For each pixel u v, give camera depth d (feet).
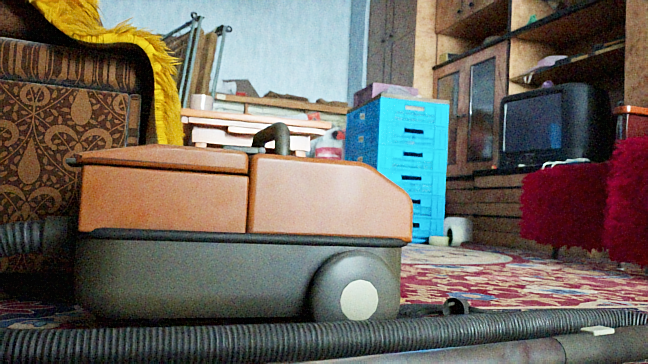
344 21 18.190
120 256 1.917
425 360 1.546
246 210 2.076
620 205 5.974
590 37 11.096
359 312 2.112
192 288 1.992
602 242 6.437
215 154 2.038
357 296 2.112
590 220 6.618
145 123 4.259
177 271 1.977
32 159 2.699
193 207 2.009
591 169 6.802
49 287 3.157
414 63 14.178
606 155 9.691
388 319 2.099
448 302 2.867
